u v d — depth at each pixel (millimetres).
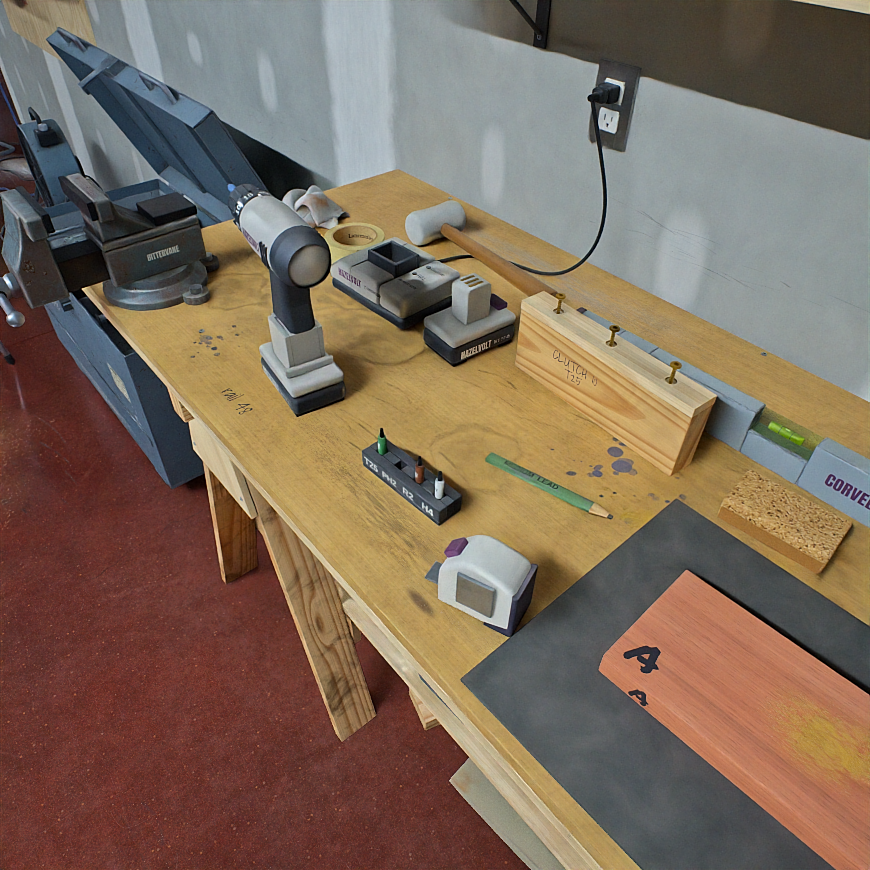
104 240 937
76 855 1232
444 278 969
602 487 749
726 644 575
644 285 1073
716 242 946
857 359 865
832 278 846
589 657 593
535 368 878
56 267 914
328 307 1014
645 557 674
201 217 2101
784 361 926
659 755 531
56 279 922
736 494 704
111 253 948
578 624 617
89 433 2070
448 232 1130
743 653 568
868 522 706
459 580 590
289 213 716
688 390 715
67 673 1494
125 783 1326
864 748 511
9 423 2100
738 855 480
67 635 1563
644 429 762
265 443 795
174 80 2116
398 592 645
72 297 1720
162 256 999
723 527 708
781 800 483
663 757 530
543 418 833
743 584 651
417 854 1241
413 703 1450
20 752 1367
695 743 527
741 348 948
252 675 1497
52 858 1228
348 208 1268
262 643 1554
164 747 1378
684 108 898
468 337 888
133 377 1565
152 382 1604
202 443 1125
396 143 1400
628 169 1004
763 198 869
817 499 739
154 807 1295
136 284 994
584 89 1003
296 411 819
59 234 2141
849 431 821
